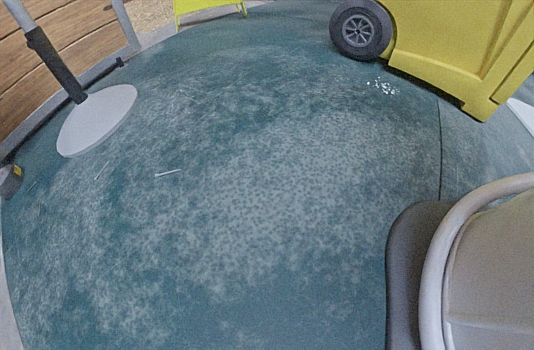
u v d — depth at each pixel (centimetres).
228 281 21.0
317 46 58.3
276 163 30.5
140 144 34.3
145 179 29.5
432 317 12.0
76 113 34.4
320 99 39.8
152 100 43.0
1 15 17.6
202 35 71.4
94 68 51.6
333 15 44.6
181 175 29.8
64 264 20.3
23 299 15.3
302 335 17.1
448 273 14.1
